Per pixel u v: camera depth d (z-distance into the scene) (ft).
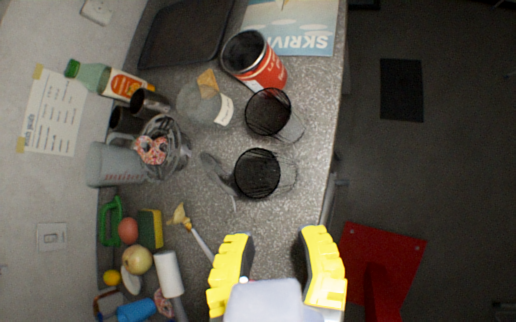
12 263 0.962
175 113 1.567
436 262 2.741
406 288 2.874
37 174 1.195
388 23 3.469
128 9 1.623
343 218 3.607
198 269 1.332
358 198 3.530
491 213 2.377
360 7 3.678
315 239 0.420
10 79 0.896
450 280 2.556
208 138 1.389
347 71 2.898
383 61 3.488
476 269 2.356
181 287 1.311
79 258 1.551
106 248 1.790
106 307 1.795
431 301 2.643
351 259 3.403
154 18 1.870
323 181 1.039
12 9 0.748
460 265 2.519
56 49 1.157
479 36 2.577
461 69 2.790
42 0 0.919
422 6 3.129
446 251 2.688
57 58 1.187
